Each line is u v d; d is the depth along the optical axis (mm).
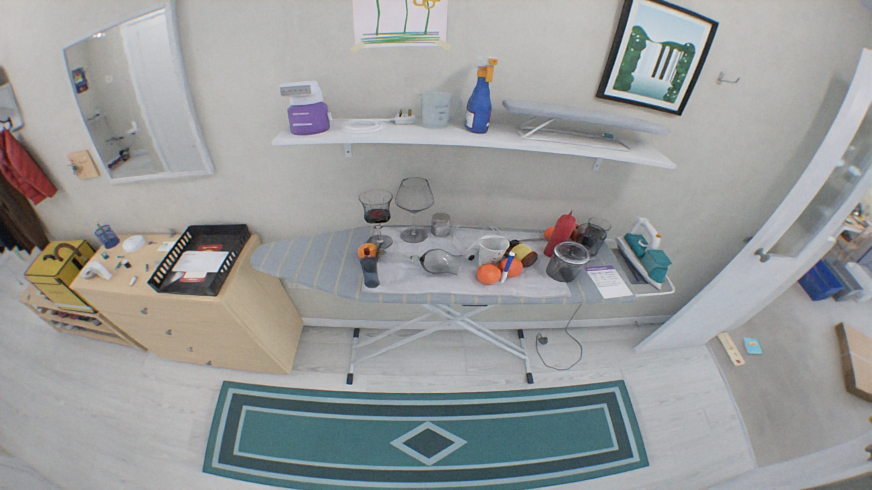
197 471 967
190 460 1001
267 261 922
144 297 857
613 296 907
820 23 379
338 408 1348
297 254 955
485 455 1220
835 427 1071
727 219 1142
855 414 1094
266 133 817
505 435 1301
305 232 1148
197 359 1313
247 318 1051
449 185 1010
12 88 392
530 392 1482
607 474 1128
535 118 775
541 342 1708
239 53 608
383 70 701
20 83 399
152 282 840
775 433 1167
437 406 1403
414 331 1737
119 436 971
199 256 1000
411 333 1726
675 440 1242
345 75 704
